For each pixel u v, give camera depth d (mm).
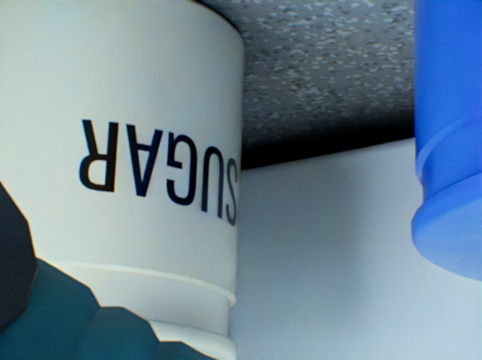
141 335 55
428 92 291
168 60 369
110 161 353
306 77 449
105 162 353
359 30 404
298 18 396
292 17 396
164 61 368
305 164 500
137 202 353
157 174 358
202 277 363
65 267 344
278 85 458
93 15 364
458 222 281
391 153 474
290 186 502
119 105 358
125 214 350
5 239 54
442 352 438
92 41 362
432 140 287
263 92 466
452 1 282
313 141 523
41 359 50
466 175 270
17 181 351
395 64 432
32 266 53
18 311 51
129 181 353
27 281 53
